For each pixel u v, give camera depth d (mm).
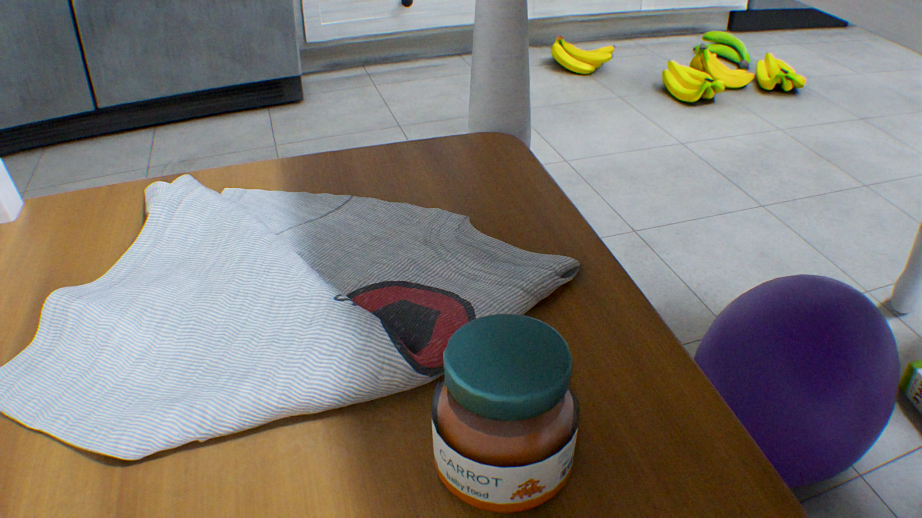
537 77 1950
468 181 492
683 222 1302
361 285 377
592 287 389
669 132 1642
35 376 322
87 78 1536
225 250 392
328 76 1980
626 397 319
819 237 1258
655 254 1214
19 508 260
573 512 267
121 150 1604
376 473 284
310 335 318
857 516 754
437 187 485
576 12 2065
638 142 1593
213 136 1651
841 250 1221
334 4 1833
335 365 303
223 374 310
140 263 400
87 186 1455
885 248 1226
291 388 296
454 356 246
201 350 328
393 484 279
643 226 1291
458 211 458
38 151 1623
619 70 2005
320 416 310
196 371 317
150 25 1518
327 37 1871
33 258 417
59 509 262
